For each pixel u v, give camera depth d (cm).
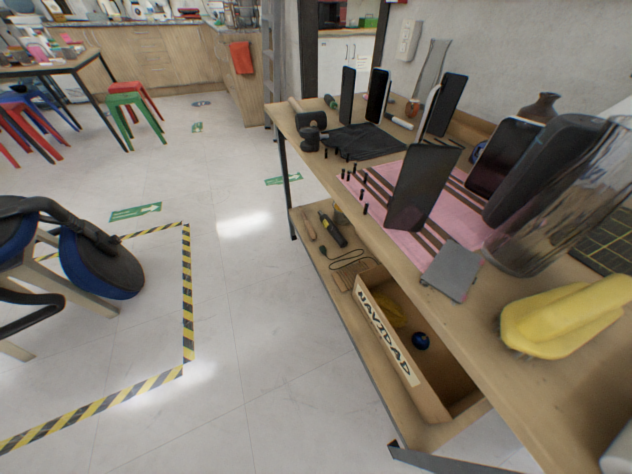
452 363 72.4
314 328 104.7
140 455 75.2
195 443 77.3
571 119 27.3
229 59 220.6
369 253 104.7
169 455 75.2
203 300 114.3
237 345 99.4
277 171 201.9
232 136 254.1
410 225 37.4
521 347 22.7
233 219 157.0
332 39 212.2
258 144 240.0
